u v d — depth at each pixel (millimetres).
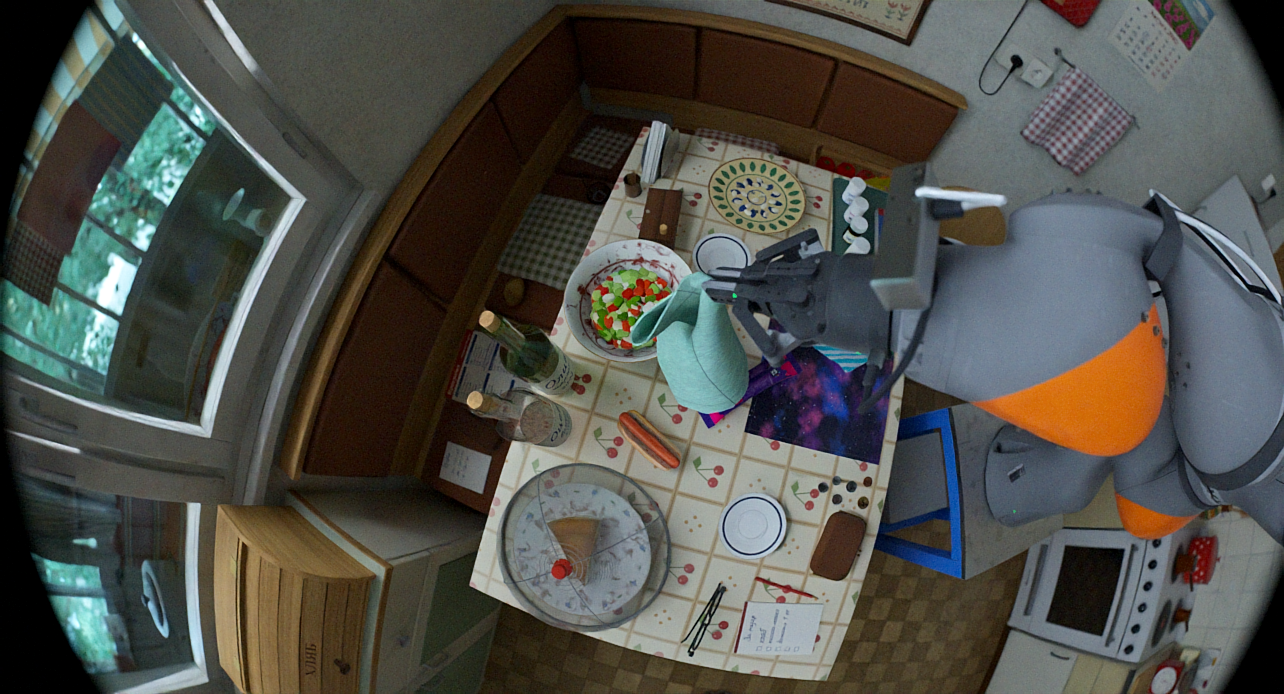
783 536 577
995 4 482
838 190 806
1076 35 386
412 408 910
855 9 708
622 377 683
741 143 1193
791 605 545
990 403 179
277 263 469
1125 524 257
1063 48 449
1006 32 524
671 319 424
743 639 529
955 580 1134
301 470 507
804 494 612
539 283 1078
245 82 275
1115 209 101
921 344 199
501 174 971
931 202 168
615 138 1246
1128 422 102
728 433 650
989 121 820
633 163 837
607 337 657
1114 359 104
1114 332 104
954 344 182
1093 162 633
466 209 876
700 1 848
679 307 405
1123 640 355
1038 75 567
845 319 241
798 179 819
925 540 1207
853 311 235
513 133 951
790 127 1177
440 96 708
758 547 578
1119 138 522
